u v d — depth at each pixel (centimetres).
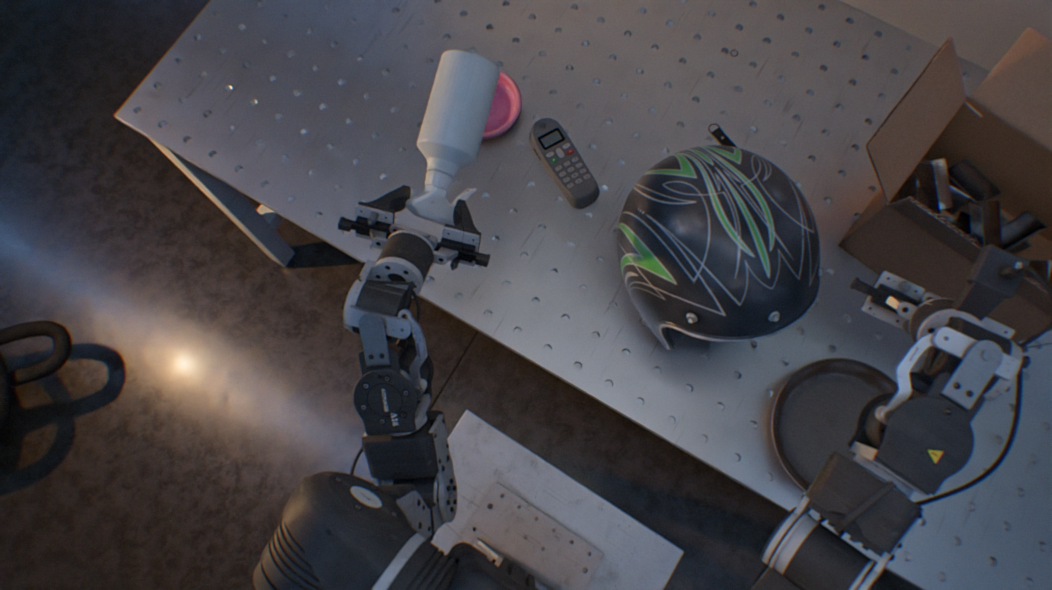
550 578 125.4
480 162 118.3
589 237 114.6
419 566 58.0
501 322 110.9
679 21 125.4
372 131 119.9
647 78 122.4
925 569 101.0
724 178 89.9
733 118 120.3
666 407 107.3
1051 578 100.6
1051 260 111.8
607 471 177.2
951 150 112.5
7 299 189.9
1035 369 108.6
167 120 120.6
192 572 171.3
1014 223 108.9
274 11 126.4
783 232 87.3
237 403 182.2
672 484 176.3
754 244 86.3
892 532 60.1
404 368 78.7
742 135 119.4
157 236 194.5
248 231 166.8
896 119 94.7
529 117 120.5
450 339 186.4
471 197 116.6
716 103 121.0
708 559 171.6
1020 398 63.3
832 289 112.1
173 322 188.0
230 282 190.9
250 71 123.1
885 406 63.1
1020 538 102.0
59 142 202.3
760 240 86.4
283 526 59.3
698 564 171.3
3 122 204.1
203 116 120.8
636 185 99.1
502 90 120.9
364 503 60.1
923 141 99.5
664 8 126.2
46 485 176.9
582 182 114.4
